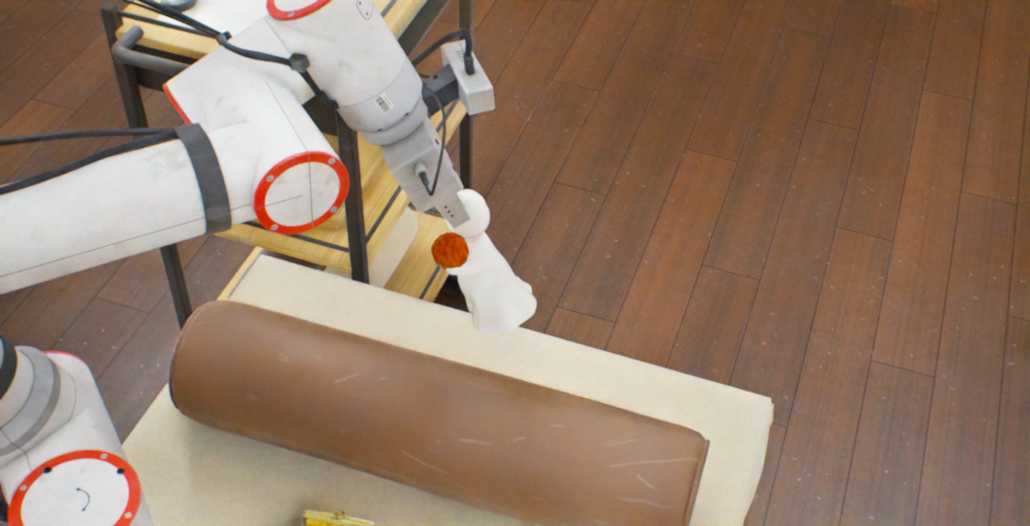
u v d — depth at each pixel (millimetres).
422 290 2162
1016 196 2648
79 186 881
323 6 988
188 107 995
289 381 1328
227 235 1812
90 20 2989
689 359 2281
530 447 1273
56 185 878
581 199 2588
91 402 1220
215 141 929
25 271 868
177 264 1918
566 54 2961
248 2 1652
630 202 2587
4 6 3018
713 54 2984
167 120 2725
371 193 1879
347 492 1380
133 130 932
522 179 2627
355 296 1596
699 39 3028
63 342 2254
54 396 1161
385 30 1047
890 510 2059
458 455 1287
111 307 2320
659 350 2294
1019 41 3074
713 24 3077
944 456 2143
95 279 2370
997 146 2769
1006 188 2666
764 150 2728
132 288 2357
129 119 1706
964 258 2503
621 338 2312
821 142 2756
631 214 2561
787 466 2115
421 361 1347
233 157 924
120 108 2749
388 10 1613
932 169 2702
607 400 1489
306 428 1329
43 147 2644
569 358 1534
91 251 887
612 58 2957
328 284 1610
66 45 2912
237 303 1407
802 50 3010
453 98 1113
